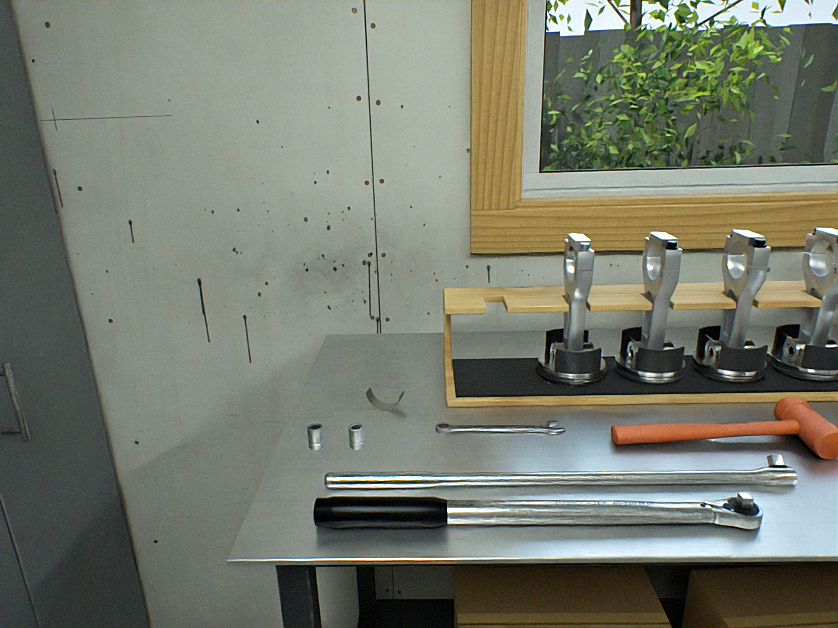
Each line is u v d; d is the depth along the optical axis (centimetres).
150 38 113.7
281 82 115.7
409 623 143.8
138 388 138.3
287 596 72.9
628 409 96.1
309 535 69.8
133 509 149.5
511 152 117.3
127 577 147.2
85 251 127.8
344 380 109.4
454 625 130.5
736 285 98.1
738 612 114.4
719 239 122.0
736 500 69.9
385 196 122.5
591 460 82.7
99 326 133.4
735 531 68.3
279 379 136.8
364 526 69.5
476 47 111.2
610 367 107.2
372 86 115.6
